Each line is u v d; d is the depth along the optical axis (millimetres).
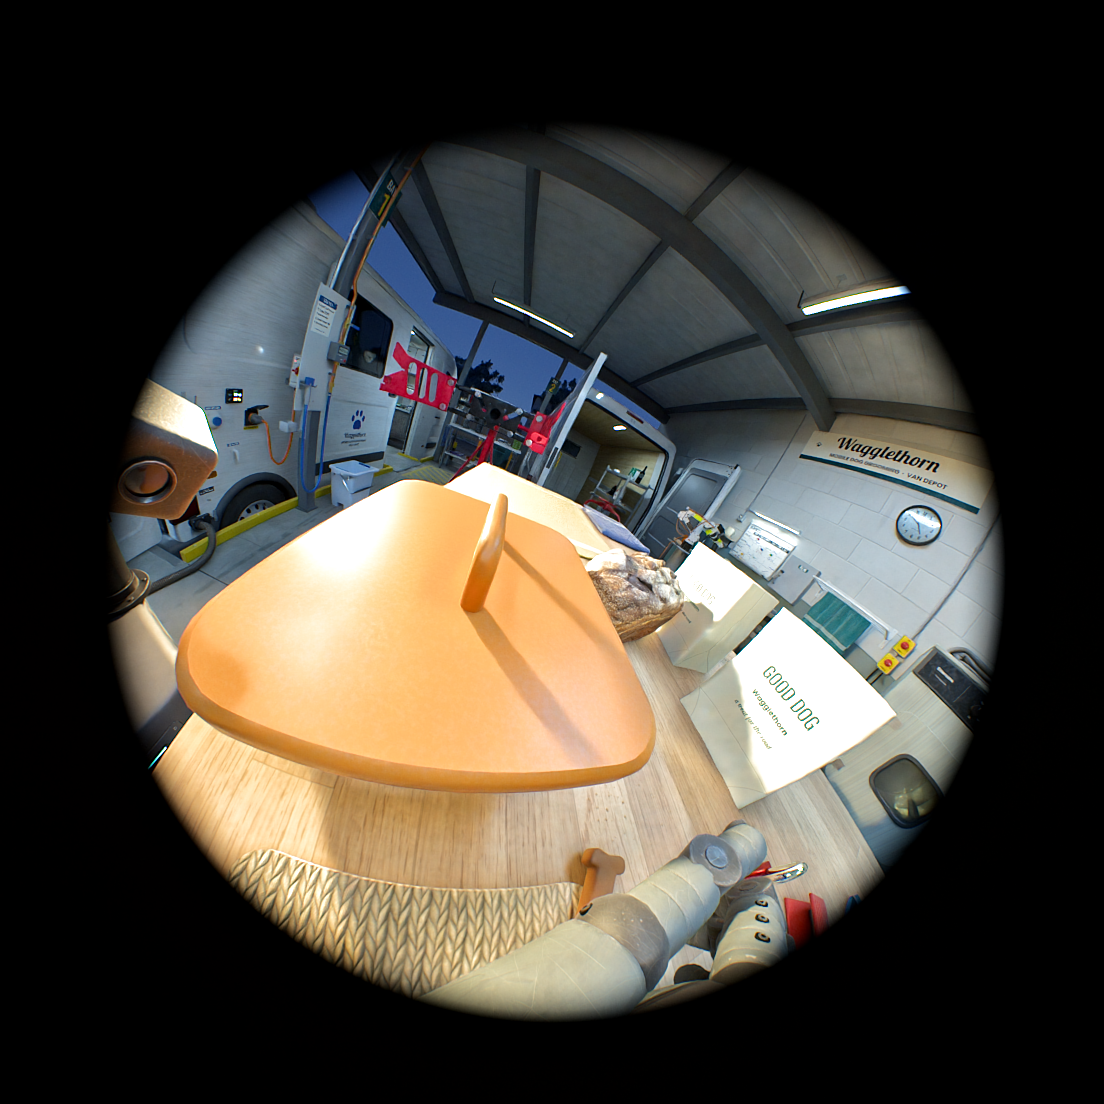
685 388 2783
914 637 609
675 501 2852
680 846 96
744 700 171
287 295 537
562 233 1047
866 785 372
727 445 2477
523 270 1670
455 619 80
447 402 1279
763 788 122
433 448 4313
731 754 161
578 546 504
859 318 461
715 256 682
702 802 129
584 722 68
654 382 3138
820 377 1107
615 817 106
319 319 637
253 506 1037
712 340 1594
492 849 74
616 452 4903
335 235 503
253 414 734
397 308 1378
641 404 3704
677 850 94
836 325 608
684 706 222
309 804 53
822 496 1357
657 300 1466
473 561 80
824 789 166
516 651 81
